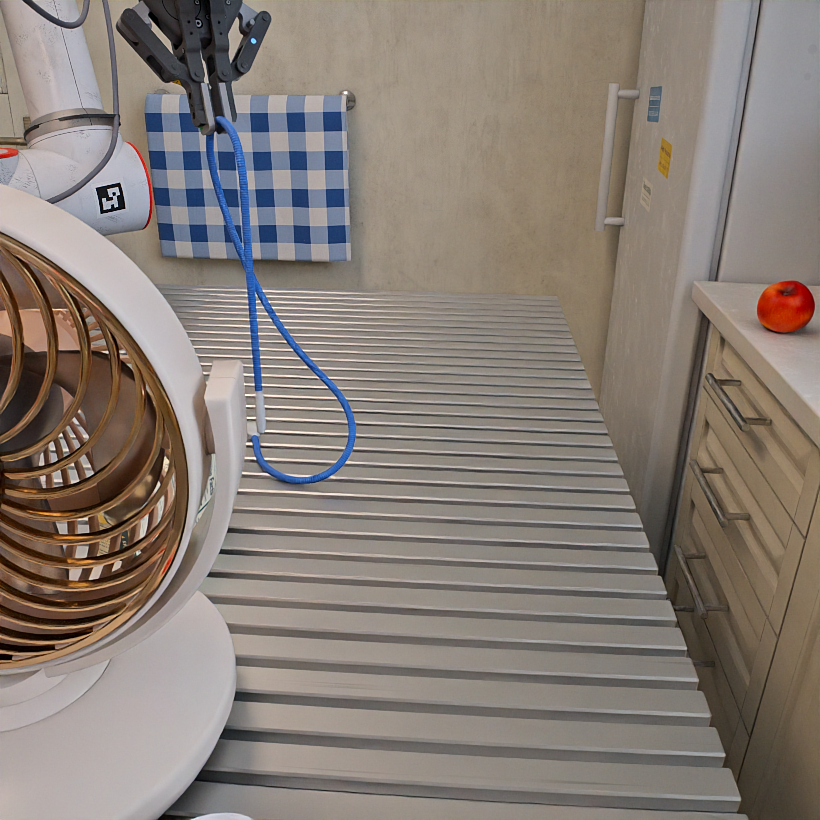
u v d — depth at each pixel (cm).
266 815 40.6
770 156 114.3
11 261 30.0
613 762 45.1
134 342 31.8
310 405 88.0
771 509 96.8
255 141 167.4
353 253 184.5
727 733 109.0
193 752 39.0
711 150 114.7
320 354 102.7
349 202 179.7
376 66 167.2
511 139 171.2
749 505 105.2
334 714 47.0
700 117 113.9
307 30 165.3
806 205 116.7
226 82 64.1
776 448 97.5
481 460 76.7
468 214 178.7
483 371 98.0
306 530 65.3
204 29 62.4
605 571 61.3
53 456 76.2
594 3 158.8
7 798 34.9
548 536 64.8
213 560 37.8
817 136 112.6
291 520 66.5
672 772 43.3
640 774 43.2
